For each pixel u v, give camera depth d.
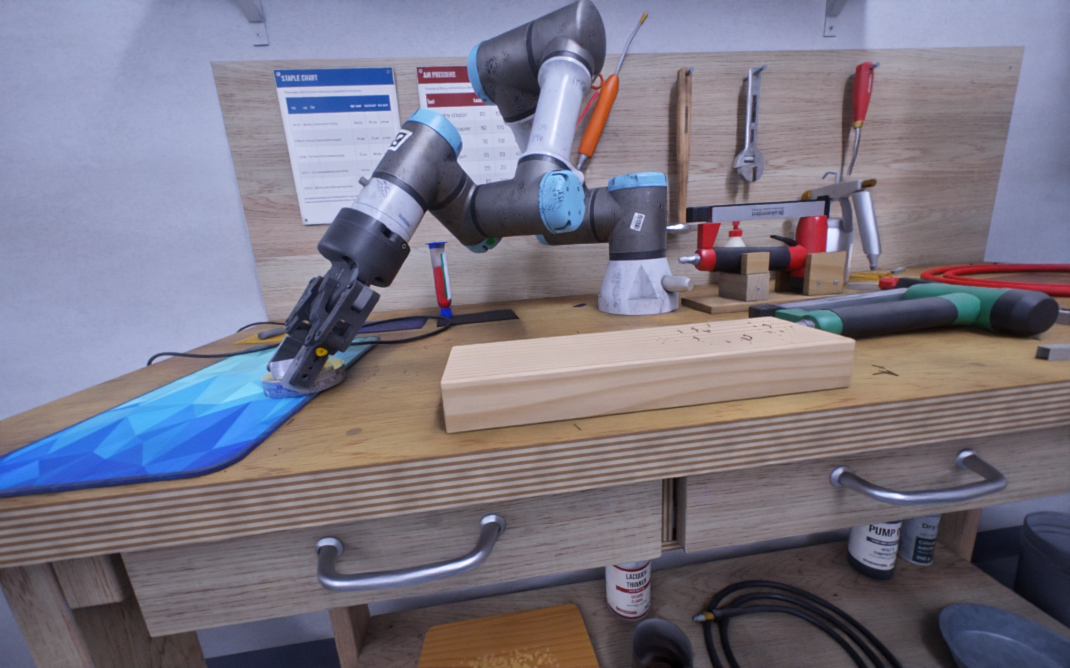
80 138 0.676
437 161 0.402
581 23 0.425
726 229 0.830
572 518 0.328
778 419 0.262
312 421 0.297
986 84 0.828
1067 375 0.290
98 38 0.649
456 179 0.426
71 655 0.303
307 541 0.304
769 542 1.056
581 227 0.628
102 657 0.316
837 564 0.937
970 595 0.840
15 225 0.692
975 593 0.844
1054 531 1.026
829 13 0.769
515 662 0.756
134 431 0.292
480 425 0.264
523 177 0.407
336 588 0.269
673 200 0.803
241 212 0.730
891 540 0.862
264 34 0.672
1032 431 0.368
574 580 1.006
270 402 0.332
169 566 0.295
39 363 0.745
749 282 0.570
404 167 0.384
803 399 0.279
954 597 0.838
